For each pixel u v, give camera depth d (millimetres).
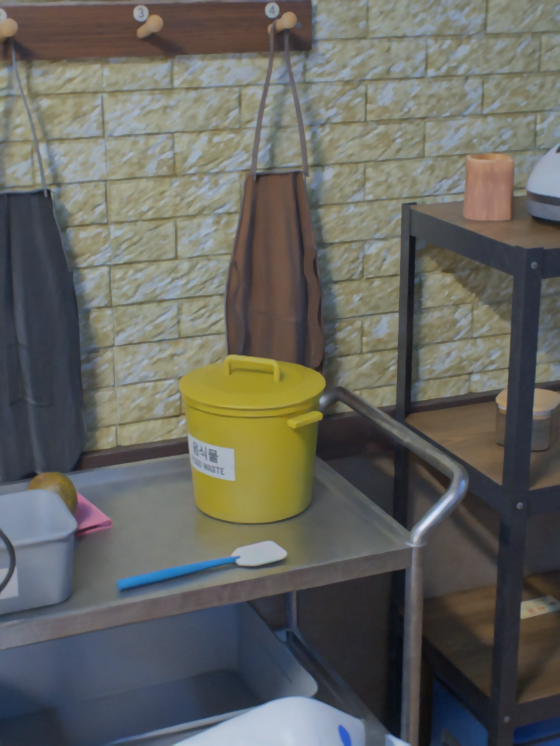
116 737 1979
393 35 2143
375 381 2320
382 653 2502
